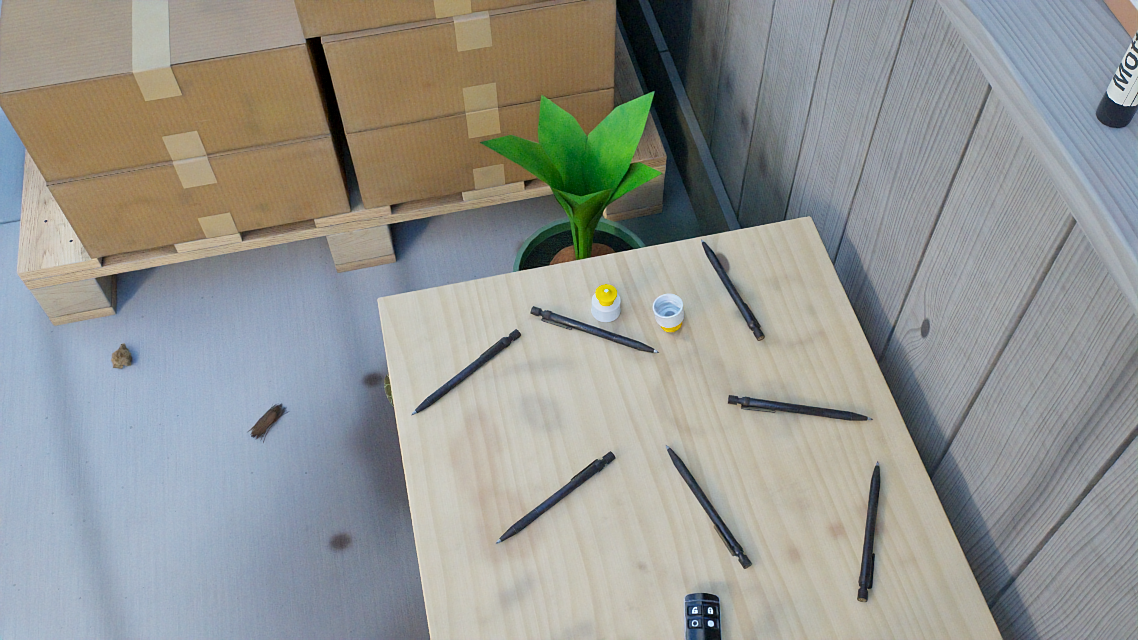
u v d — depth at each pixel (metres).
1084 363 0.858
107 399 1.723
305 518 1.603
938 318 1.095
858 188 1.231
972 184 0.977
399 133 1.625
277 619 1.519
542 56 1.565
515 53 1.550
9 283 1.855
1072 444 0.898
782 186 1.487
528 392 1.147
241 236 1.736
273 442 1.675
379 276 1.848
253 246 1.753
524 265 1.652
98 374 1.749
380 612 1.522
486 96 1.602
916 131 1.065
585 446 1.111
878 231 1.199
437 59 1.528
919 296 1.128
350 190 1.766
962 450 1.099
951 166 1.009
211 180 1.616
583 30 1.543
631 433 1.118
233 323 1.800
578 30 1.541
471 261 1.862
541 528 1.062
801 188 1.415
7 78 1.437
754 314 1.197
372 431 1.682
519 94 1.615
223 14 1.499
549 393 1.146
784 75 1.397
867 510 1.060
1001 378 0.993
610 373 1.158
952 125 0.993
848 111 1.219
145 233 1.677
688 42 1.813
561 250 1.636
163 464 1.657
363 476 1.640
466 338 1.187
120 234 1.667
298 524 1.598
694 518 1.064
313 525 1.597
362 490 1.627
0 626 1.521
